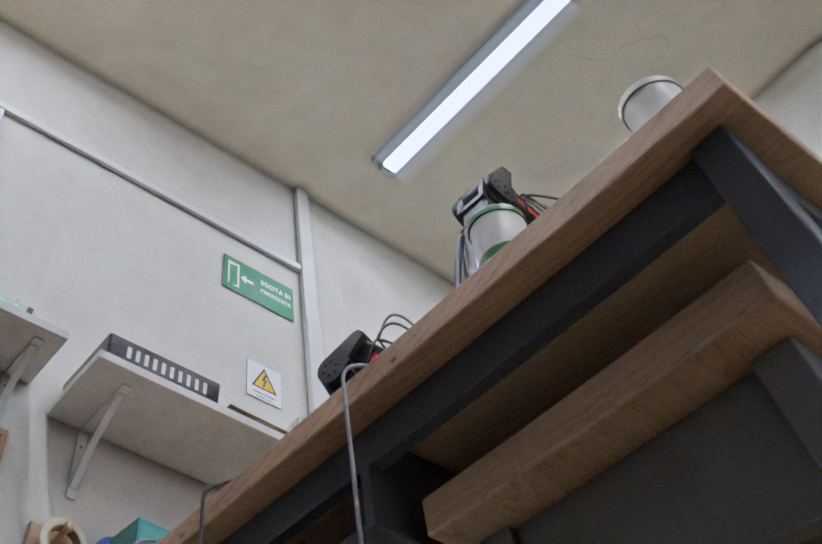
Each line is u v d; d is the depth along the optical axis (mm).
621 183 779
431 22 3074
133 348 1940
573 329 879
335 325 2951
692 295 854
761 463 677
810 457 651
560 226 808
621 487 771
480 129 3319
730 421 716
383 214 3546
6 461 1811
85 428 1977
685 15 3055
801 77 3091
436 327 886
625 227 789
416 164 3409
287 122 3306
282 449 1010
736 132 749
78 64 3172
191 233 2830
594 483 798
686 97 755
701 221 738
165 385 1906
